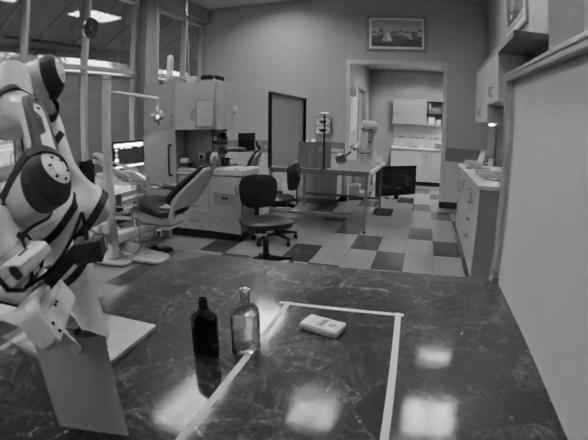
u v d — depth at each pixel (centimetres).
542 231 97.8
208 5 708.8
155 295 133.3
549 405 72.5
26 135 61.1
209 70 767.8
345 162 593.1
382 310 125.1
